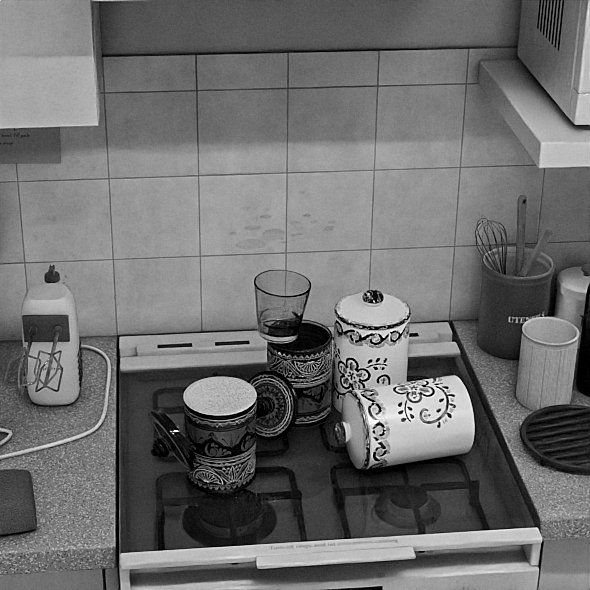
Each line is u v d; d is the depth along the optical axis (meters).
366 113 2.291
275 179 2.326
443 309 2.479
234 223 2.354
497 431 2.194
